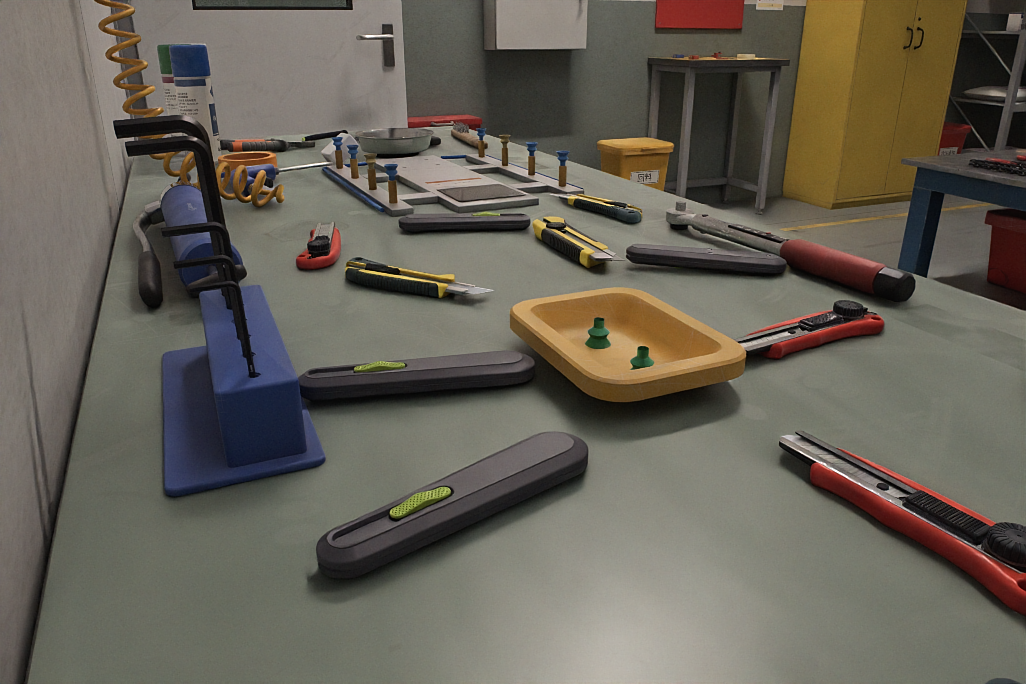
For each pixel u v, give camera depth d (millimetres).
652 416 470
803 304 661
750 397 494
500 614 311
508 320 624
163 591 322
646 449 433
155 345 574
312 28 2795
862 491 374
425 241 854
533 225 868
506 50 3919
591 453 429
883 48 4374
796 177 4889
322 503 383
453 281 687
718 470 412
